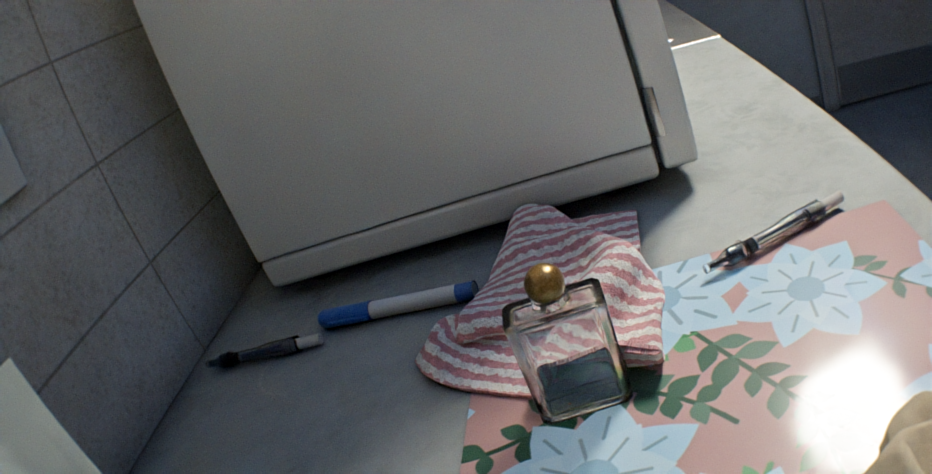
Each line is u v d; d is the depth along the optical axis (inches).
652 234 17.48
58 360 14.39
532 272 11.14
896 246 12.55
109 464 15.00
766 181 17.60
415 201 20.01
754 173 18.29
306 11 17.31
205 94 18.76
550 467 11.35
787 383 10.75
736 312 13.15
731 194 17.73
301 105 18.75
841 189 15.63
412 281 20.26
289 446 14.70
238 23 17.58
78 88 17.46
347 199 20.17
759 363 11.53
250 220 20.86
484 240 20.99
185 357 20.00
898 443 6.94
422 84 18.17
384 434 13.99
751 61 27.61
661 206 18.68
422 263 21.14
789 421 9.96
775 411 10.31
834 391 10.03
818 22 91.94
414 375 15.68
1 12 14.05
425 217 20.26
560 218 18.17
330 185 19.98
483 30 17.26
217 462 14.98
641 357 12.25
